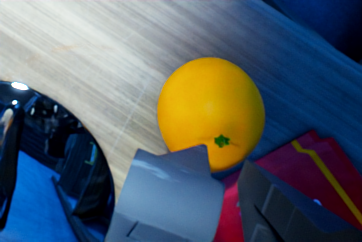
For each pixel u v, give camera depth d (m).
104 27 0.229
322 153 0.224
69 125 0.239
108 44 0.231
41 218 0.244
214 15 0.219
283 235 0.115
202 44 0.224
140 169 0.088
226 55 0.223
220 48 0.223
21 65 0.240
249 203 0.140
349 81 0.218
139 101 0.236
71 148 0.239
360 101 0.219
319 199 0.229
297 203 0.117
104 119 0.241
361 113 0.221
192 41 0.224
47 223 0.245
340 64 0.217
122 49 0.230
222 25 0.220
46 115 0.238
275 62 0.221
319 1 1.016
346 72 0.217
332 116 0.223
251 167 0.147
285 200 0.119
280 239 0.128
